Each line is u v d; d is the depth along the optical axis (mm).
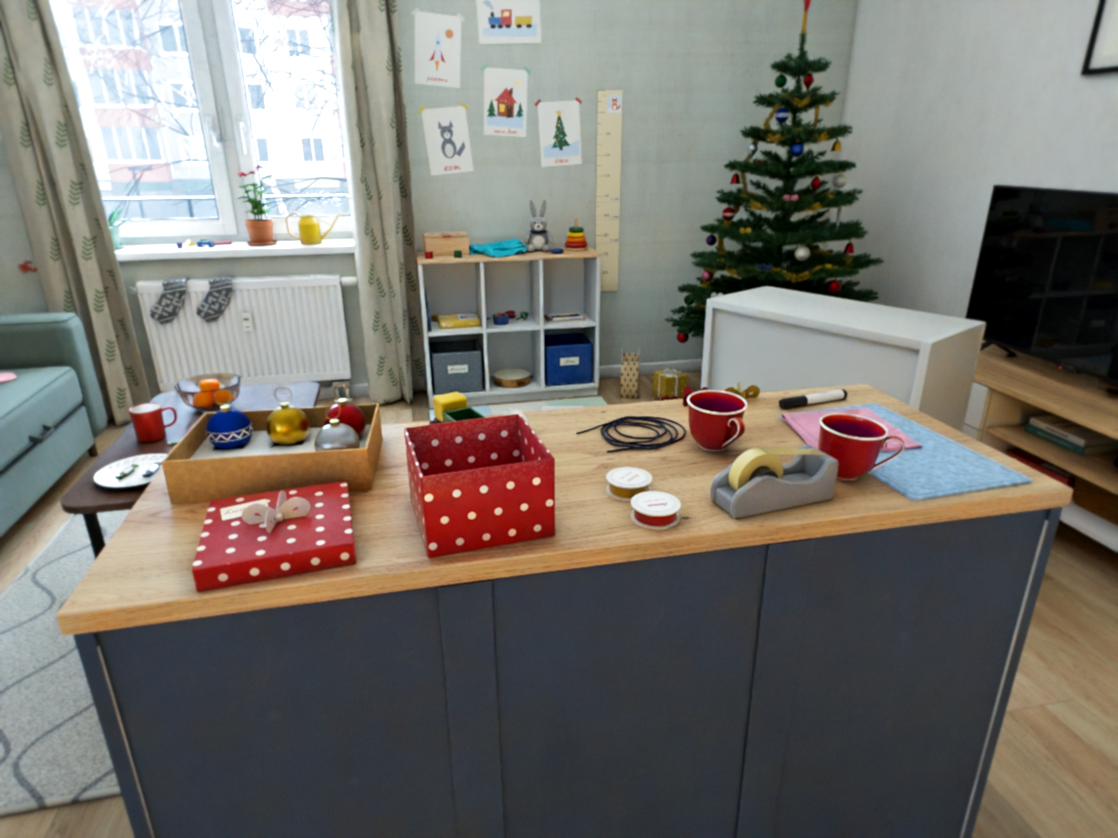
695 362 4191
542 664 861
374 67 3134
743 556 867
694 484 956
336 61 3152
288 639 774
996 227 2657
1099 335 2303
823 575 905
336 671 802
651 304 4015
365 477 940
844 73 3784
